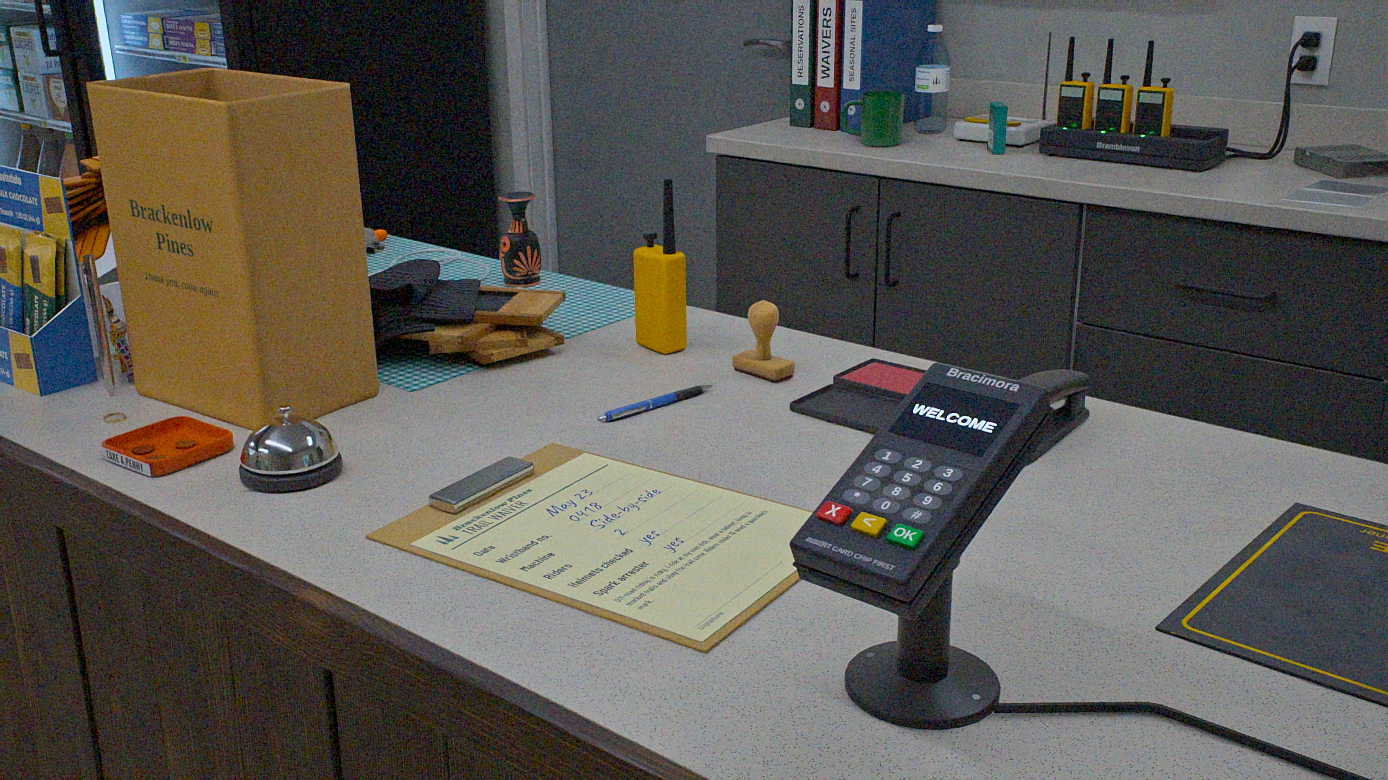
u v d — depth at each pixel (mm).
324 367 1360
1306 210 2183
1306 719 863
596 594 1012
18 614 1511
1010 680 905
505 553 1076
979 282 2589
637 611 987
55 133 4609
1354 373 2223
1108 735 848
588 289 1767
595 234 3994
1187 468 1215
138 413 1388
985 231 2553
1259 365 2315
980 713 862
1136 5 2747
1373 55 2506
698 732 856
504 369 1490
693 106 3634
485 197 4008
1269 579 1022
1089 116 2602
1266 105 2627
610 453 1268
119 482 1231
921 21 2957
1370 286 2175
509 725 898
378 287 1517
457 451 1279
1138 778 809
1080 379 1295
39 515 1289
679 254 1498
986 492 822
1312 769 814
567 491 1181
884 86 2909
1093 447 1262
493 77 3984
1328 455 1238
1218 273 2318
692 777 812
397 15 3657
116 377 1489
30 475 1279
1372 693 884
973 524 818
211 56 3609
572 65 3878
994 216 2533
